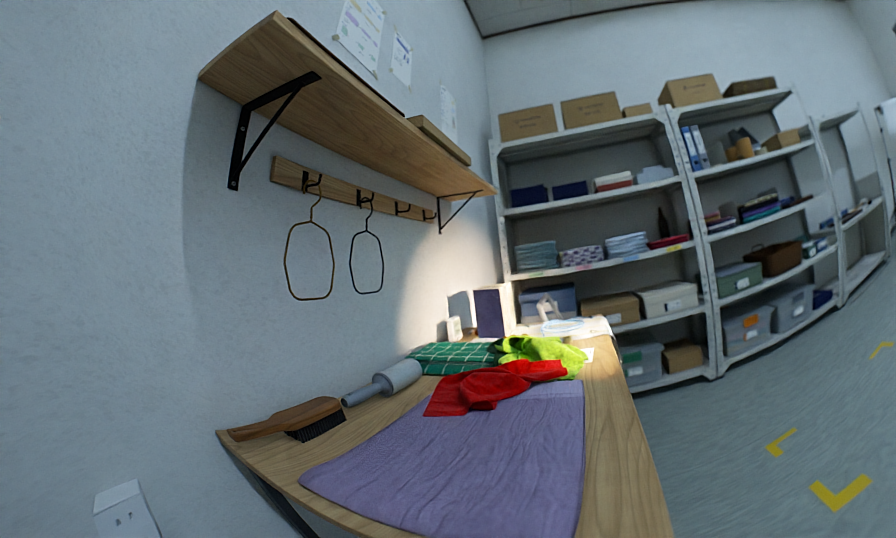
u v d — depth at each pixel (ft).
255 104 1.357
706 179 6.560
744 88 5.852
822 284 4.673
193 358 0.588
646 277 6.259
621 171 7.223
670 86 6.300
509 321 3.150
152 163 0.709
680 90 6.216
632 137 7.261
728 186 6.415
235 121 1.293
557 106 8.182
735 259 5.805
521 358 1.953
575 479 0.603
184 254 0.806
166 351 0.425
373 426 1.070
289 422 0.735
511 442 0.921
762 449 1.226
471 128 6.335
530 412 1.189
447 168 2.869
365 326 1.992
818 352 2.494
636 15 8.606
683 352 4.546
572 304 5.198
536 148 7.018
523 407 1.268
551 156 7.688
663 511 0.286
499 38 9.413
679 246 5.009
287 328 1.302
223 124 1.204
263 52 1.041
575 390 1.387
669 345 5.160
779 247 5.175
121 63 0.459
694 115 6.377
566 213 7.205
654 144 7.124
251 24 1.424
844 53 6.259
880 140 4.904
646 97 7.684
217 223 1.065
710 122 6.971
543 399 1.325
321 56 1.192
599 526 0.313
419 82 4.091
